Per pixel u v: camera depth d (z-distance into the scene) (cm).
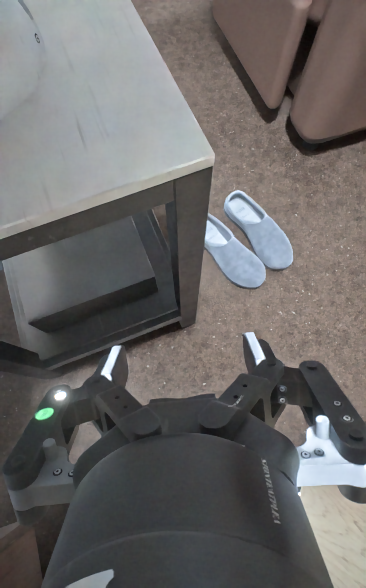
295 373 17.4
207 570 6.5
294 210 105.6
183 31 136.3
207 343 92.5
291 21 84.8
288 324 93.3
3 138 32.2
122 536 7.4
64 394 17.4
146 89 33.5
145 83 33.8
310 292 96.2
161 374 90.2
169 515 7.6
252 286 95.1
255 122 118.4
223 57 130.2
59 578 7.4
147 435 12.8
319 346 90.8
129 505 8.1
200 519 7.5
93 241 76.8
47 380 91.0
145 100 33.0
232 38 116.6
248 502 8.2
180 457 9.1
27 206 29.4
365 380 87.4
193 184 33.3
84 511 8.8
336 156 111.9
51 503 13.2
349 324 92.5
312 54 87.6
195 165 30.7
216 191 109.3
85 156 31.0
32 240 32.3
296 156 112.6
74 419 17.8
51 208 29.2
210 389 88.3
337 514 41.2
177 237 42.6
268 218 96.3
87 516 8.5
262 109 120.3
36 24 35.6
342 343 90.8
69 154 31.1
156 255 86.0
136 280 73.1
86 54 35.7
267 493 8.7
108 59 35.2
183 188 33.3
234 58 129.7
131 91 33.5
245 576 6.5
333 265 98.7
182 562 6.6
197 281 61.1
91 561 7.2
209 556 6.7
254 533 7.4
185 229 41.3
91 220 32.9
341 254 99.7
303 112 98.6
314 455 12.7
